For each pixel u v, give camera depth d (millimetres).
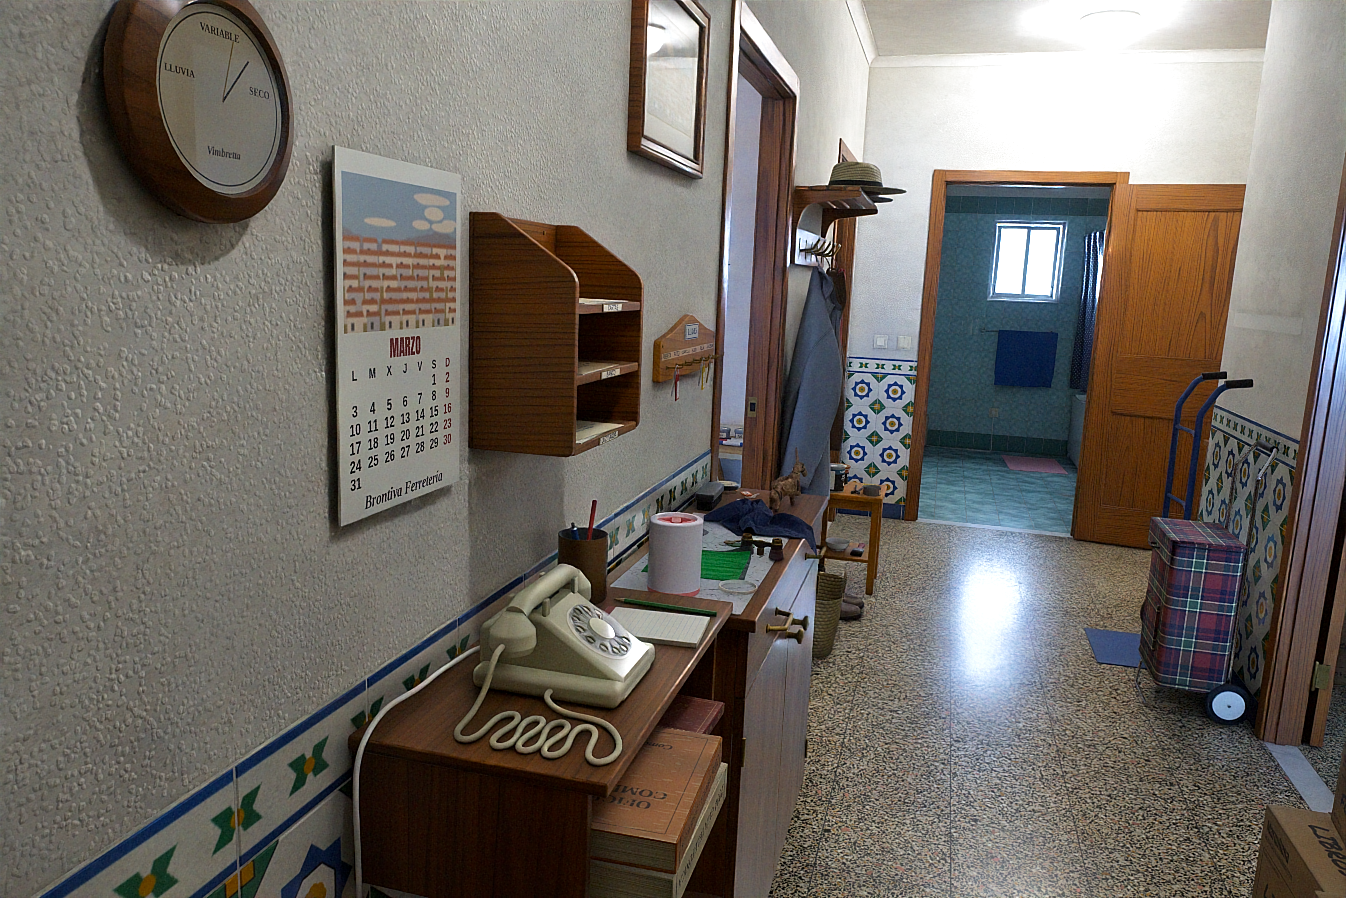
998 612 4379
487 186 1205
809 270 4012
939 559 5196
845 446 6059
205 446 778
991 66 5496
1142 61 5286
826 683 3520
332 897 1000
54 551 651
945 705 3377
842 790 2780
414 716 1053
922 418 5900
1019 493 6987
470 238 1169
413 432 1062
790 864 2416
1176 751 3107
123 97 645
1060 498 6877
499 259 1163
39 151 615
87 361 663
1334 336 2962
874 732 3150
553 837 962
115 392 688
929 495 6791
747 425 3501
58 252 635
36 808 655
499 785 969
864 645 3908
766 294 3397
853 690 3469
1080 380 8081
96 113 653
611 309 1270
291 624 904
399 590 1086
